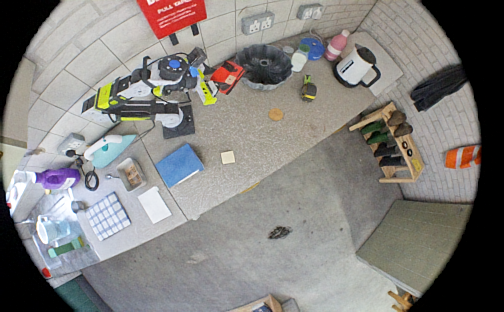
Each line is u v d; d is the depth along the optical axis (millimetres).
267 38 764
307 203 1558
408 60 794
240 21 565
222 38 622
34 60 184
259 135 729
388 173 1495
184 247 1472
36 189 552
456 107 560
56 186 534
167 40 483
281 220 1531
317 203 1558
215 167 705
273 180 1594
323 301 1337
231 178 699
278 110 741
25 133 156
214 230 1510
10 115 116
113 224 642
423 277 505
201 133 728
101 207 648
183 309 1315
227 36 624
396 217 1333
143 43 434
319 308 1315
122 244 635
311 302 1342
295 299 1358
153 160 707
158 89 399
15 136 127
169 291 1363
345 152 1644
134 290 1335
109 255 618
